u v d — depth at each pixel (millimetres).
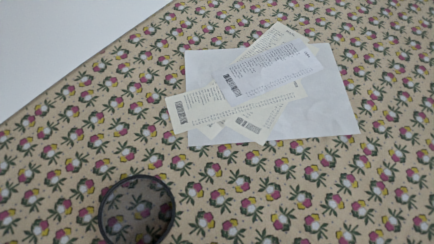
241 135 351
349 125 360
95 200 312
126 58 406
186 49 416
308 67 402
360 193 320
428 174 331
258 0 468
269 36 430
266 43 423
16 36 305
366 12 460
